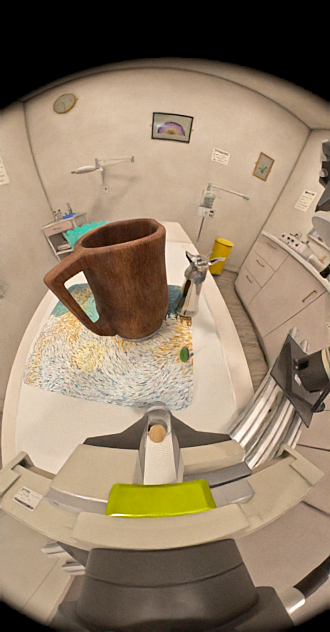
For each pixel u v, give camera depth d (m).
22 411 0.139
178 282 0.320
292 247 0.585
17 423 0.126
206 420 0.185
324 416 0.434
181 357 0.214
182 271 0.350
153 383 0.200
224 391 0.208
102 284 0.098
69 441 0.141
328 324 0.436
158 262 0.104
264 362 1.088
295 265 0.571
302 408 0.170
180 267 0.361
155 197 0.771
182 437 0.067
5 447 0.096
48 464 0.114
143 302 0.133
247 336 1.194
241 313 1.334
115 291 0.107
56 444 0.134
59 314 0.235
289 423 0.179
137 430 0.076
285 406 0.175
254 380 0.994
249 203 0.739
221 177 0.522
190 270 0.176
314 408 0.140
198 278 0.180
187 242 0.515
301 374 0.178
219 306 0.298
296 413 0.185
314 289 0.484
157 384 0.200
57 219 0.637
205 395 0.202
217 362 0.230
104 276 0.090
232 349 0.247
